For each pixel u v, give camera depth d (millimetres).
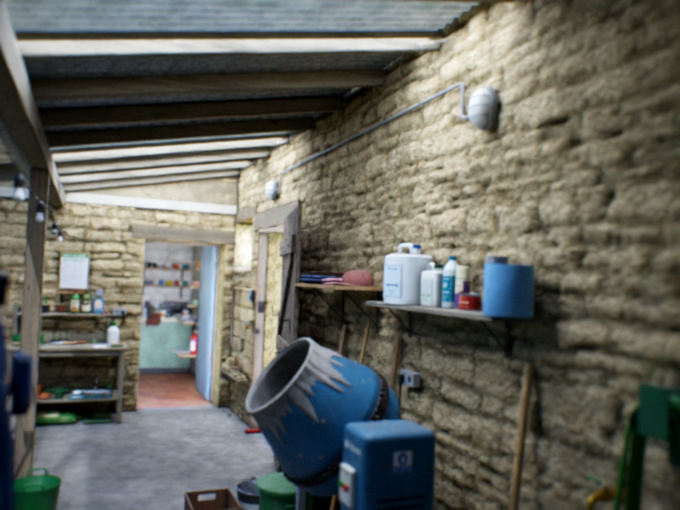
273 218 5945
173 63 3159
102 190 6920
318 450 2515
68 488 4479
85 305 6681
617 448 2034
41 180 4197
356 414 2546
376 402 2620
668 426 1692
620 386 2039
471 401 2813
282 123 4923
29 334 4147
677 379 1850
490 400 2681
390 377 3410
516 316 2294
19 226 6603
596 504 2105
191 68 3274
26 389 1654
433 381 3141
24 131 3077
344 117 4458
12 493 1616
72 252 6770
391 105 3735
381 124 3789
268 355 6478
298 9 2684
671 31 1913
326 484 2573
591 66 2209
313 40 2936
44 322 6674
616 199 2099
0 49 1950
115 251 6967
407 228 3446
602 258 2141
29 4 2231
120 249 6980
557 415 2298
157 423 6505
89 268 6857
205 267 8320
